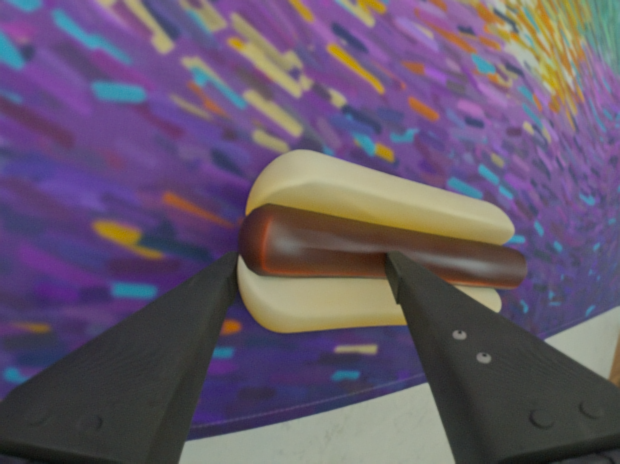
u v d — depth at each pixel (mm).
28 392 59
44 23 103
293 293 113
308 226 110
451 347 77
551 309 291
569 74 277
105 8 113
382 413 200
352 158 171
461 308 93
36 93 106
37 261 112
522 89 237
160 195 131
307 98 156
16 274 109
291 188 107
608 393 58
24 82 103
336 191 114
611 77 336
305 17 151
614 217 360
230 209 145
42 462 51
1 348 107
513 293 253
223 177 142
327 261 117
